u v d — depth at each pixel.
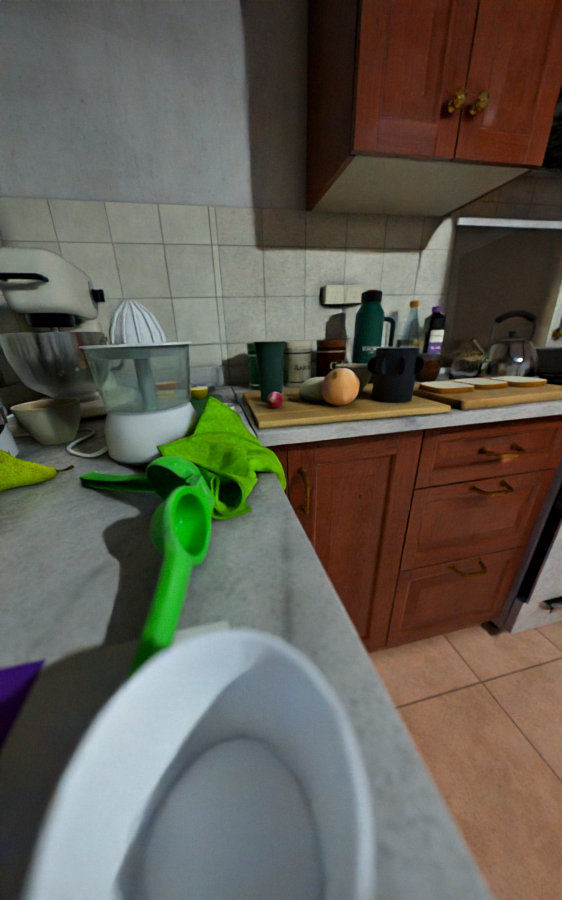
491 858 0.605
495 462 0.725
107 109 0.758
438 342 1.067
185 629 0.170
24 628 0.176
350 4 0.584
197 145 0.820
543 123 0.690
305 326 1.056
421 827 0.100
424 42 0.591
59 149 0.766
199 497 0.234
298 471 0.609
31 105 0.728
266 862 0.090
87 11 0.692
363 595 0.809
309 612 0.179
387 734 0.123
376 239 0.999
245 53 0.773
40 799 0.109
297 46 0.789
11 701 0.139
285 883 0.087
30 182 0.777
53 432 0.482
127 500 0.315
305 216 0.931
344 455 0.622
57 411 0.470
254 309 1.000
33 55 0.699
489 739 0.781
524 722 0.812
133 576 0.212
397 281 1.066
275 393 0.616
